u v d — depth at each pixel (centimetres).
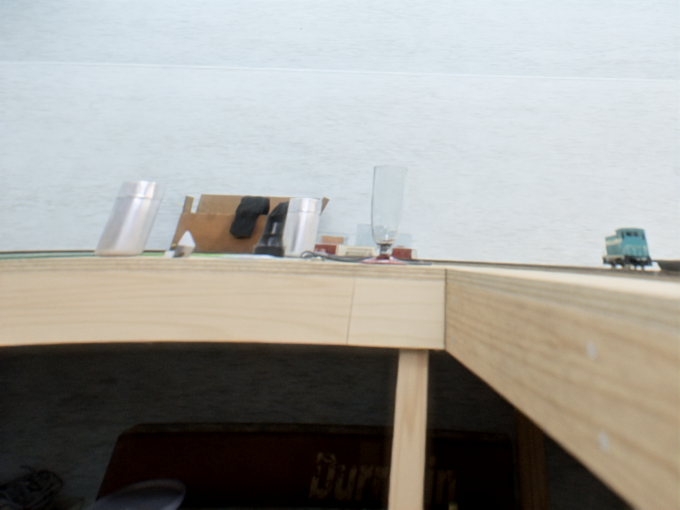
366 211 133.9
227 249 122.4
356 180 138.4
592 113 148.3
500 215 132.8
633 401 23.8
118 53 164.2
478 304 47.4
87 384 117.3
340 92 153.2
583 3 172.6
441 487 99.5
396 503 52.0
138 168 141.2
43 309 60.2
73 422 114.1
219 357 118.8
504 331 40.2
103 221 133.8
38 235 132.5
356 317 58.7
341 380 115.9
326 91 153.4
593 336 27.6
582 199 134.8
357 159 141.7
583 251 127.8
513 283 39.8
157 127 147.7
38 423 114.4
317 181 138.4
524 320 36.7
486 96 151.8
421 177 138.6
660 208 133.3
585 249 128.0
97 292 60.9
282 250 77.8
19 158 143.7
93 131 147.5
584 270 59.4
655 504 21.9
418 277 60.9
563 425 29.6
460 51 162.9
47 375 118.6
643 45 163.1
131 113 150.3
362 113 149.3
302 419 112.5
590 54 161.6
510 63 160.2
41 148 145.1
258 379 116.4
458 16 170.4
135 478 101.7
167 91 154.1
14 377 118.8
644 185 136.6
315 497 99.2
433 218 132.7
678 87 152.5
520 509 104.5
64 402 115.9
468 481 99.8
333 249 112.3
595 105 149.7
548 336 32.7
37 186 139.3
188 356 119.1
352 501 98.7
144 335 58.4
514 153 142.0
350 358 118.0
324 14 171.6
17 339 58.8
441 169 139.8
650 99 150.4
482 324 45.5
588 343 28.0
